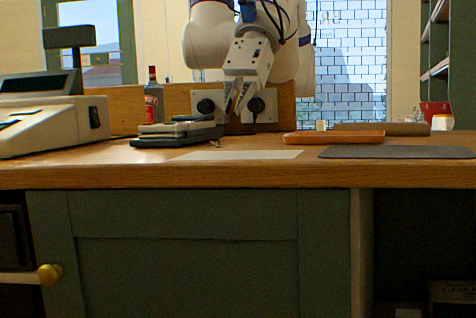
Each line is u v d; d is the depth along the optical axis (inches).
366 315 38.68
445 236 50.99
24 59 190.91
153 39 184.69
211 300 30.44
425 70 169.41
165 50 185.39
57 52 188.87
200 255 29.75
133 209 29.07
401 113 183.74
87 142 40.80
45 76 40.25
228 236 28.95
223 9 44.49
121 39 185.50
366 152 30.06
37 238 30.16
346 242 28.39
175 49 184.97
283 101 49.77
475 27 78.03
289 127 50.38
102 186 28.45
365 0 178.19
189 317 30.89
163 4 180.48
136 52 186.27
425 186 26.78
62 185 28.64
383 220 51.15
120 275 30.60
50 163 29.25
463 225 50.52
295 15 42.10
